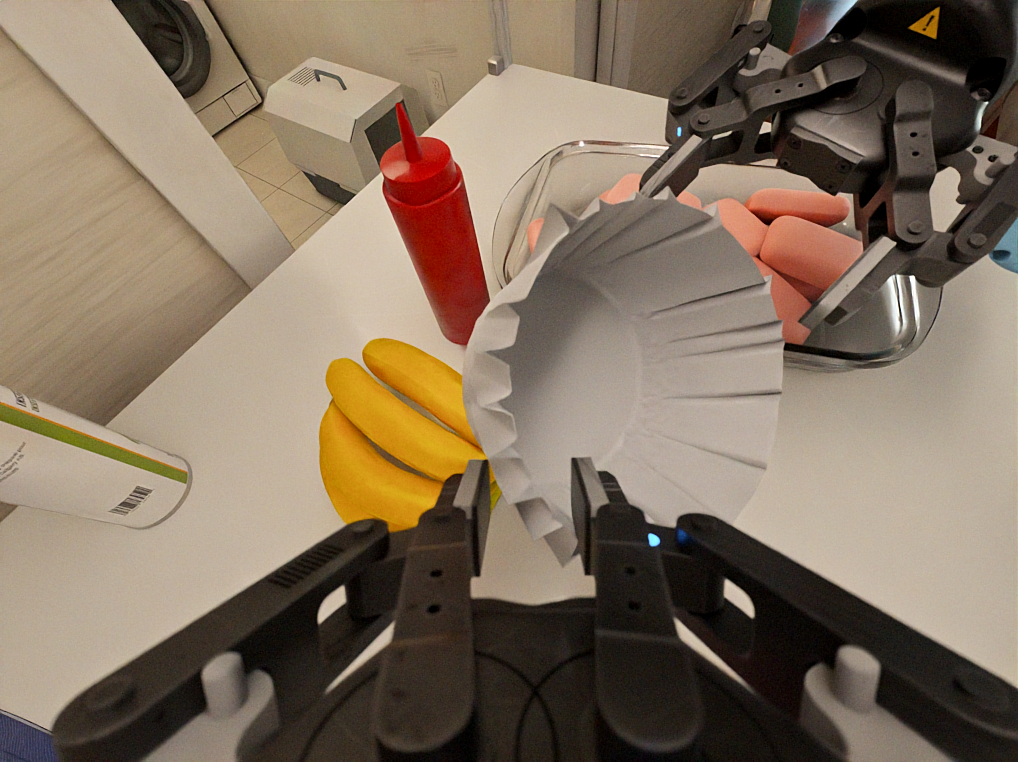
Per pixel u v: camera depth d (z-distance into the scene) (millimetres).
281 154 2072
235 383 419
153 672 64
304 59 1886
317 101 1497
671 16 1124
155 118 371
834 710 63
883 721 61
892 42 183
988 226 157
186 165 405
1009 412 336
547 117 575
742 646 90
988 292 388
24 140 326
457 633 63
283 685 78
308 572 87
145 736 59
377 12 1466
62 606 335
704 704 58
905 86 171
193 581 334
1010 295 384
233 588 329
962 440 330
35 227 352
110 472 306
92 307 408
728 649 89
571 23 879
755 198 404
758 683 83
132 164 378
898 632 68
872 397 352
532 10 1163
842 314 169
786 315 354
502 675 63
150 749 60
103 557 350
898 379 357
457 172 283
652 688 51
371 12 1481
